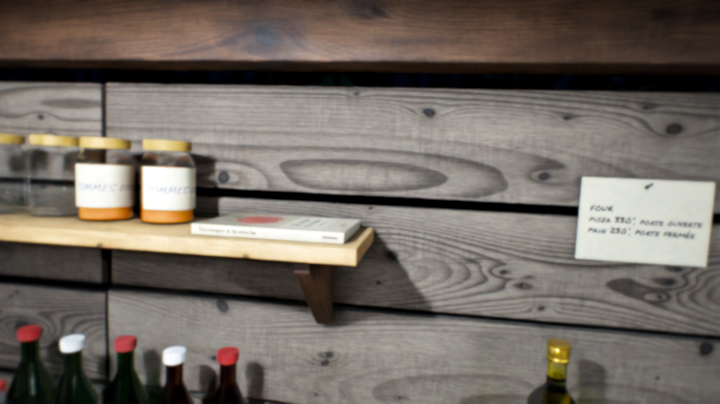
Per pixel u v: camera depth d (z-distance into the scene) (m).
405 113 0.713
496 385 0.727
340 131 0.731
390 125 0.718
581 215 0.681
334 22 0.632
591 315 0.696
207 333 0.796
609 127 0.669
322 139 0.736
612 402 0.702
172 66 0.718
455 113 0.701
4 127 0.822
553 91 0.677
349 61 0.636
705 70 0.600
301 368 0.775
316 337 0.766
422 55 0.618
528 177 0.693
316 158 0.740
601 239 0.680
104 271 0.824
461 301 0.724
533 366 0.715
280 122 0.745
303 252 0.548
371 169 0.728
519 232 0.702
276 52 0.648
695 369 0.680
